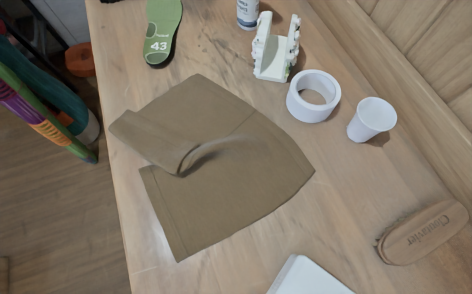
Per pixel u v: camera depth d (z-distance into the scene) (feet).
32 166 4.425
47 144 4.616
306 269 0.993
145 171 1.383
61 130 3.500
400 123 1.555
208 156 1.403
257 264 1.211
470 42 1.089
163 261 1.212
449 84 1.241
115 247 3.862
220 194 1.344
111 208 4.121
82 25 5.207
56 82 3.793
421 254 1.100
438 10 1.173
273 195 1.344
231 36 1.884
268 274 1.192
